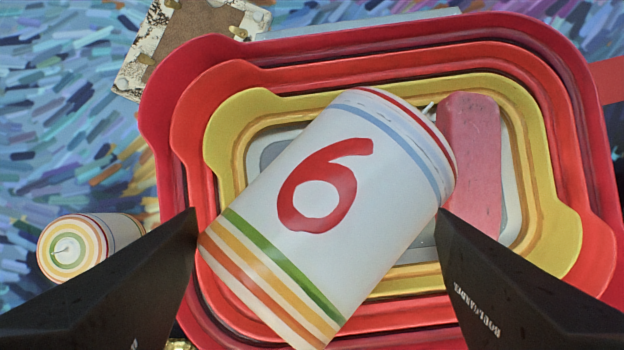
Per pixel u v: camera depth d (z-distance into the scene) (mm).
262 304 102
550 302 79
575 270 150
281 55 167
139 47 352
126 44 366
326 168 113
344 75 163
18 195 358
